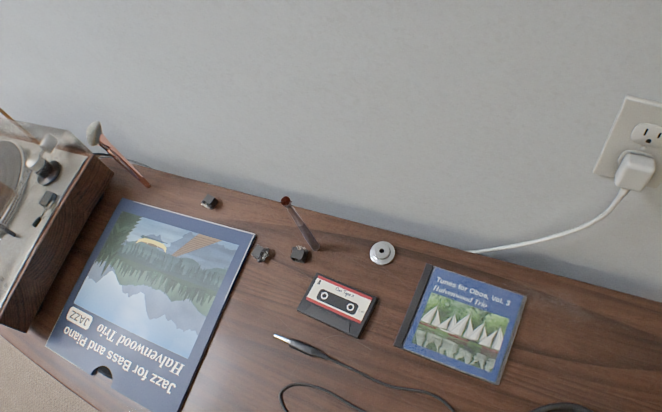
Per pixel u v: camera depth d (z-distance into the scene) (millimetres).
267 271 684
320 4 376
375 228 673
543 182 470
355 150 574
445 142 483
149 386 631
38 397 1482
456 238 683
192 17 455
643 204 423
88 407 1416
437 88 413
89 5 499
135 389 634
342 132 548
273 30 429
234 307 668
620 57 293
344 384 575
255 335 638
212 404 603
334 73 454
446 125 456
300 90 504
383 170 591
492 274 595
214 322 656
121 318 700
